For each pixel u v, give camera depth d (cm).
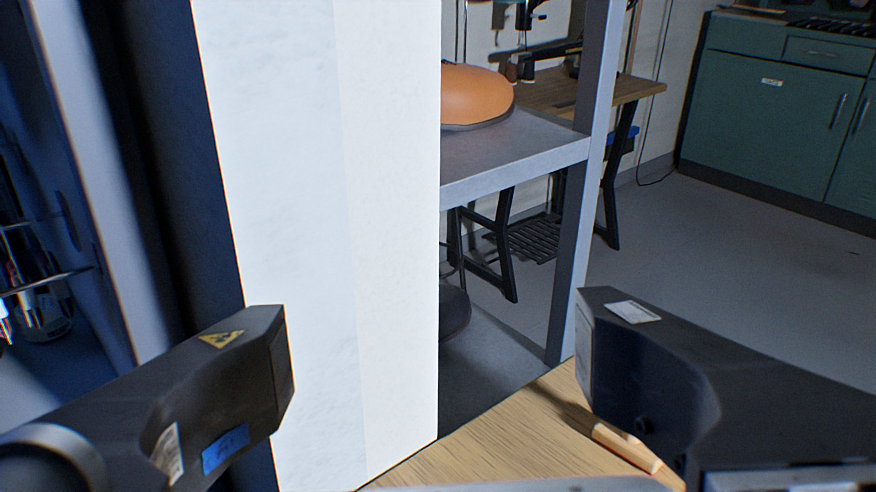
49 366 76.5
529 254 261.4
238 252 35.1
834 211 307.3
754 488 8.1
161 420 11.4
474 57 241.1
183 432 12.0
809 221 313.7
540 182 300.6
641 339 13.0
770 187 327.7
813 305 248.8
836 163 301.4
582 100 69.8
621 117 260.6
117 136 39.7
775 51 304.3
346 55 34.5
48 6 34.7
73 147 38.4
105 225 41.4
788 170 315.9
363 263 41.6
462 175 60.3
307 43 32.8
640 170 356.8
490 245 289.3
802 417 9.6
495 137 69.9
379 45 35.7
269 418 14.5
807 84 296.3
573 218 76.5
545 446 54.9
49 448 7.8
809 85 295.8
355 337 43.9
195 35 29.1
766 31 304.5
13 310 86.6
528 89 240.1
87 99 37.8
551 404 59.5
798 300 251.8
